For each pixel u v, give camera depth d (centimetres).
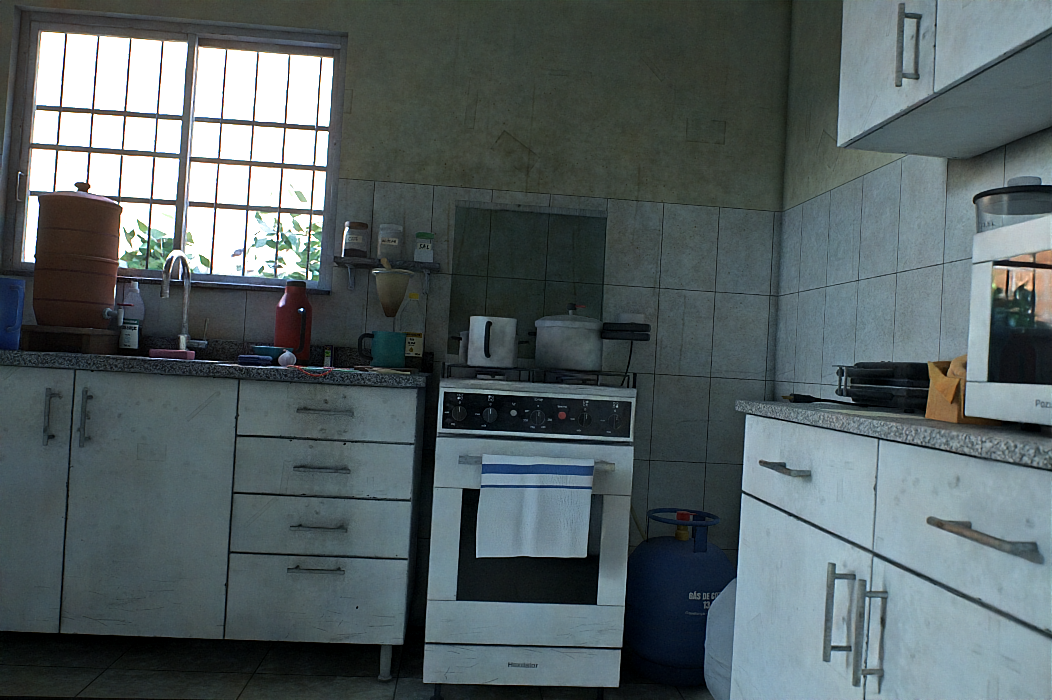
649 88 277.0
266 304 265.0
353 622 214.8
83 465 209.2
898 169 205.3
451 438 205.5
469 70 271.7
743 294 279.1
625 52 276.5
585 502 201.7
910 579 106.1
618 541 208.9
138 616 210.0
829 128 246.9
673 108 277.7
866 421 115.8
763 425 160.9
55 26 264.6
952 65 131.5
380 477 215.8
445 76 271.0
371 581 215.3
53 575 208.2
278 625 213.1
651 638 226.9
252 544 212.7
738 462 278.3
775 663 147.8
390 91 269.3
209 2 264.5
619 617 208.7
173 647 235.6
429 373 256.7
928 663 100.9
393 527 216.0
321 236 274.7
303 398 214.3
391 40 269.6
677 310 277.0
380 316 268.2
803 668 136.1
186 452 211.5
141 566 210.2
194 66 269.1
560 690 221.7
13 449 207.7
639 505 275.1
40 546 208.0
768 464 146.1
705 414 277.4
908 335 196.4
